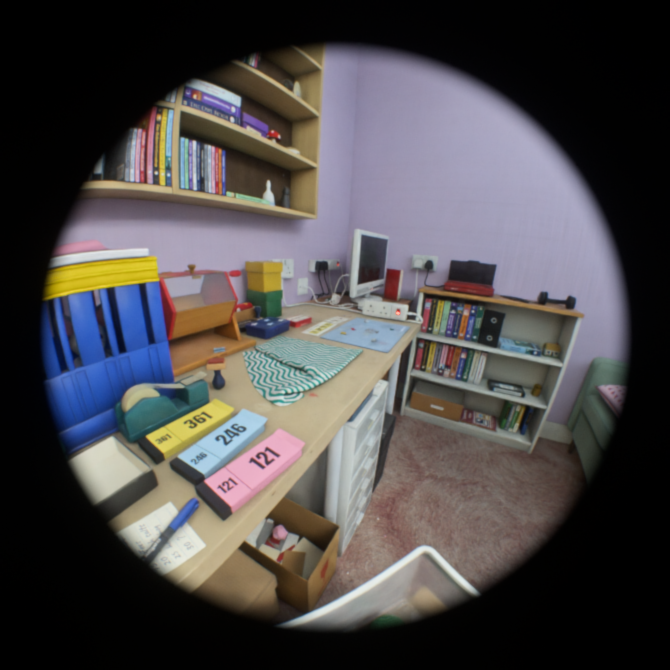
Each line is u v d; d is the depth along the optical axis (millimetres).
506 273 1334
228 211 876
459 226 1384
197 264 818
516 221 1242
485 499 1049
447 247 1445
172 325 516
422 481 1153
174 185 563
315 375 529
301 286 1346
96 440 320
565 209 1109
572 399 1314
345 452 666
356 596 301
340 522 762
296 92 900
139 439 325
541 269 1245
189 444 343
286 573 569
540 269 1247
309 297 1450
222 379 484
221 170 659
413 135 1352
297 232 1240
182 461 300
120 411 337
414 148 1372
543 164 1095
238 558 578
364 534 906
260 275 905
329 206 1440
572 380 1294
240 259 973
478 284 1362
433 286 1455
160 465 303
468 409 1585
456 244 1418
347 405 462
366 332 865
